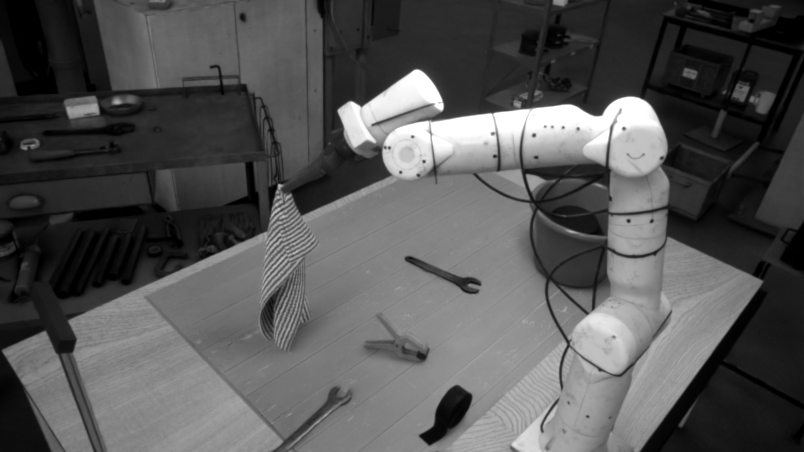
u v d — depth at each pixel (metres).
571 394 1.249
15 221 3.237
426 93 1.158
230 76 2.412
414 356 1.577
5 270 2.274
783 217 3.643
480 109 4.839
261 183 2.052
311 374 1.526
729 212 3.857
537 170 4.148
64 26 2.522
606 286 1.910
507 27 7.103
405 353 1.605
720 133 4.891
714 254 3.445
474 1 8.054
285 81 3.306
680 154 4.009
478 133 1.043
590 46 4.841
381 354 1.600
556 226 1.739
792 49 4.349
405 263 1.937
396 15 3.744
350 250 1.974
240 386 1.478
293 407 1.437
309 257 1.927
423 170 1.071
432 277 1.887
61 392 1.424
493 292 1.847
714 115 5.244
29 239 2.442
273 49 3.153
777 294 3.173
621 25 7.572
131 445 1.321
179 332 1.614
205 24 2.804
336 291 1.799
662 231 1.097
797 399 2.315
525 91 5.003
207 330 1.628
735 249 3.504
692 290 1.925
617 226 1.110
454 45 6.371
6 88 2.929
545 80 5.101
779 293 3.181
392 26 3.760
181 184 3.091
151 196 1.961
